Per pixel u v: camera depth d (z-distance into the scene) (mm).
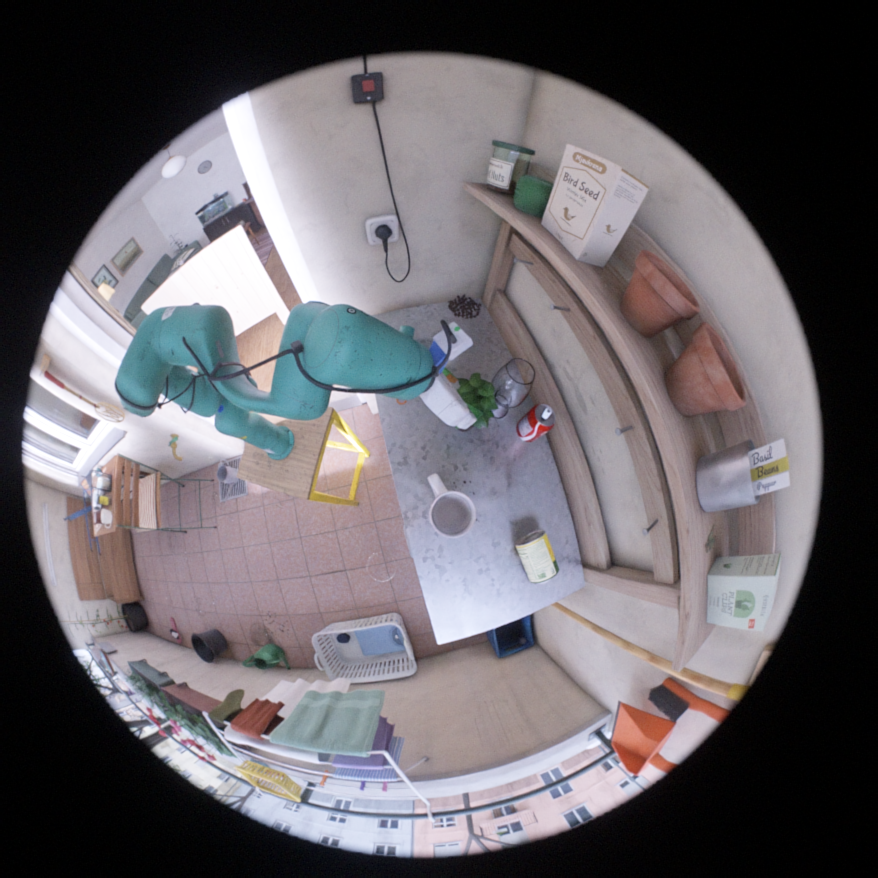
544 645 874
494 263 539
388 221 410
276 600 1221
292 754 212
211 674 751
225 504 1365
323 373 183
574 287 216
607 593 453
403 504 547
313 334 184
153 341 150
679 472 147
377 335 190
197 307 171
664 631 235
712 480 120
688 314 112
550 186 184
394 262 561
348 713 379
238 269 992
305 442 775
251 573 1257
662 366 177
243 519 1345
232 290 1100
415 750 425
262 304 1365
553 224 219
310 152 180
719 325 100
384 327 201
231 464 1436
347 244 462
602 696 377
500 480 561
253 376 1614
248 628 1147
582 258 211
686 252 101
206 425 1085
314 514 1368
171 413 793
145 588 1097
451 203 397
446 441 584
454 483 559
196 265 745
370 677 960
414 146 224
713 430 168
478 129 174
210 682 656
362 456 1319
